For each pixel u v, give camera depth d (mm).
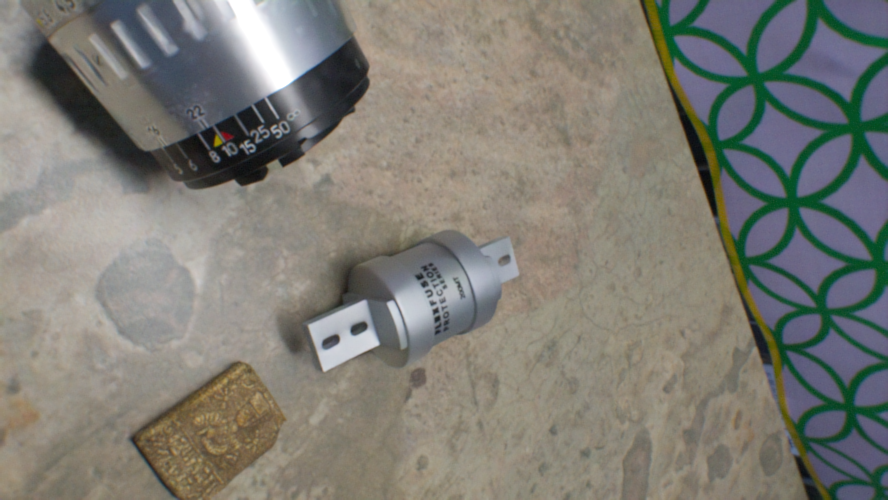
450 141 190
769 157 245
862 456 286
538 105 210
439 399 189
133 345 141
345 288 171
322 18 112
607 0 229
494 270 164
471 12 194
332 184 168
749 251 267
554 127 215
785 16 206
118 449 139
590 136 225
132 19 98
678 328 257
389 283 149
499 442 203
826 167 230
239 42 103
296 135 114
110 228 138
